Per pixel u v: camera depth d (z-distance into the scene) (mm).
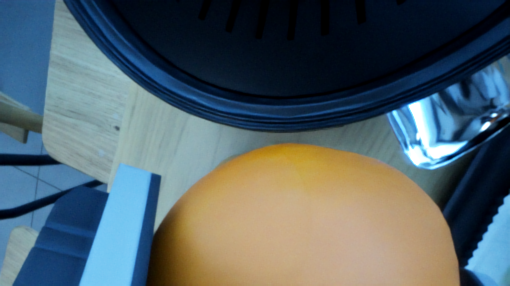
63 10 554
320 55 91
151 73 100
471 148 135
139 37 105
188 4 96
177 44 101
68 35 566
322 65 92
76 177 1174
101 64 566
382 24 85
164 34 101
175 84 99
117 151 310
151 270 57
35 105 1126
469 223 242
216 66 100
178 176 300
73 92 598
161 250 55
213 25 96
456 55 78
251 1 92
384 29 85
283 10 90
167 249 54
